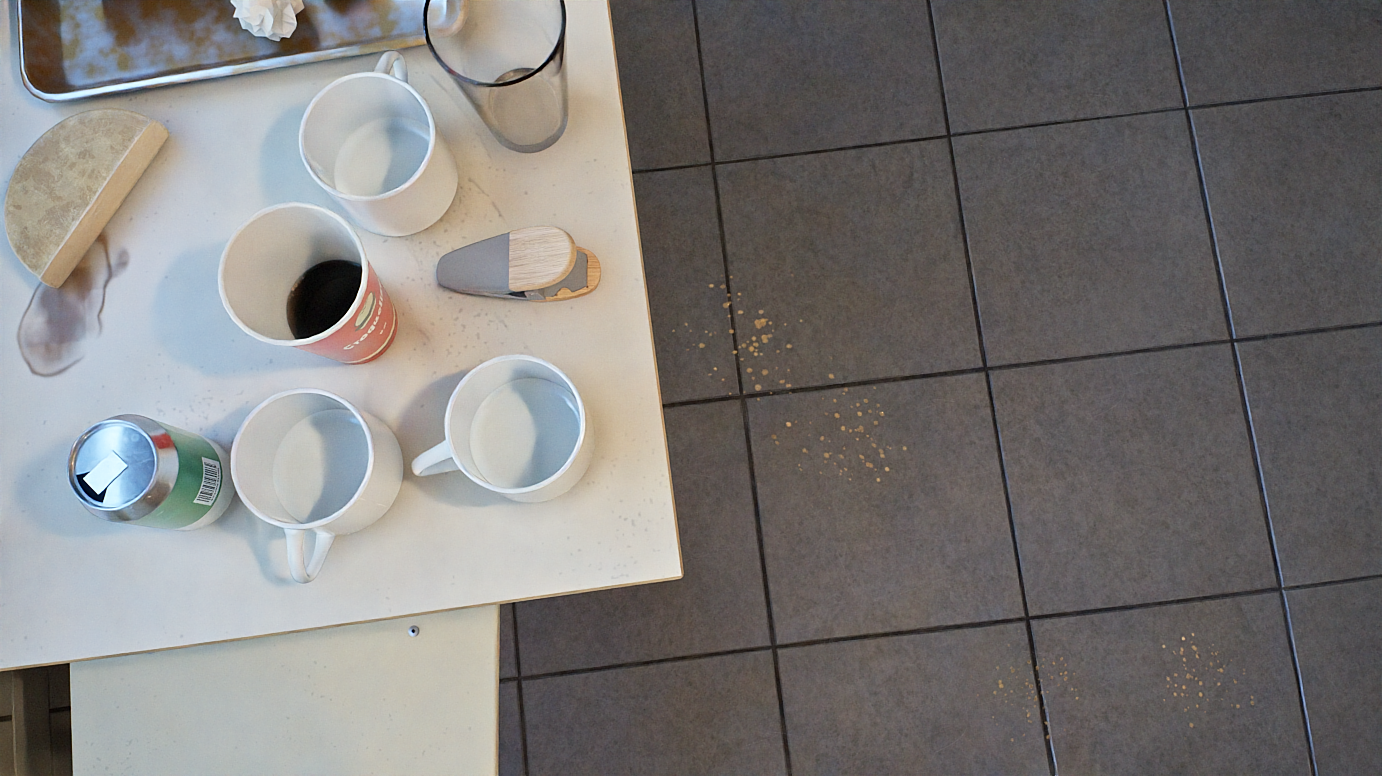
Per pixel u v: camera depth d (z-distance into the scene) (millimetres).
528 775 1522
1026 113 1671
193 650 1100
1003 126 1668
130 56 896
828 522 1573
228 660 1099
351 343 781
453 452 762
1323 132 1665
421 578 830
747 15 1698
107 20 901
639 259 869
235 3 880
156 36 899
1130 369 1608
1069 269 1632
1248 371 1607
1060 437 1592
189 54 896
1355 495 1578
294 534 760
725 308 1624
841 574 1561
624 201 877
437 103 890
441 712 1090
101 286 866
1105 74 1681
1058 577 1560
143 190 879
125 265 869
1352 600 1553
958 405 1600
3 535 835
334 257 818
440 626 1104
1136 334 1616
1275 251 1636
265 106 890
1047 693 1535
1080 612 1555
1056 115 1671
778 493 1579
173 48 897
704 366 1610
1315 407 1598
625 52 1688
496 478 834
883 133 1667
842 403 1600
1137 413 1597
